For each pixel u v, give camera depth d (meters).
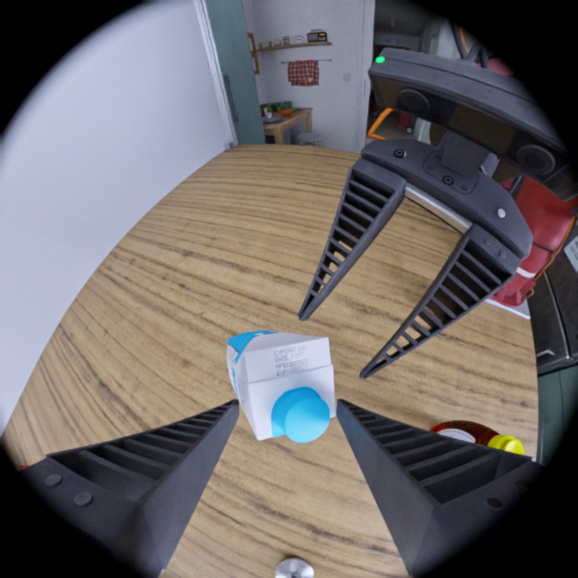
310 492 0.226
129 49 0.302
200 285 0.459
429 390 0.284
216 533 0.190
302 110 1.812
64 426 0.281
